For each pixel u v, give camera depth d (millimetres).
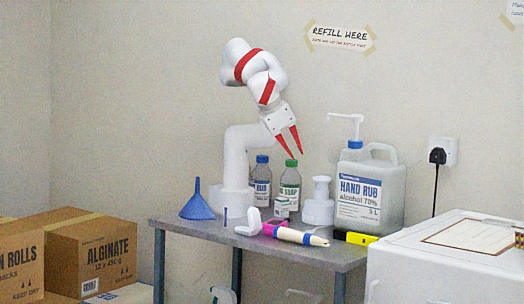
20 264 4233
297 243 3930
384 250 3567
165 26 4620
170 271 4775
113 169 4861
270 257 4506
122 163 4831
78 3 4839
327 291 4390
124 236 4610
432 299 3502
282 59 4356
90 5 4806
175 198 4710
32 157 4963
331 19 4224
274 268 4503
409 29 4068
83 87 4886
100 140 4876
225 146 4190
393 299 3572
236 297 4537
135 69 4728
